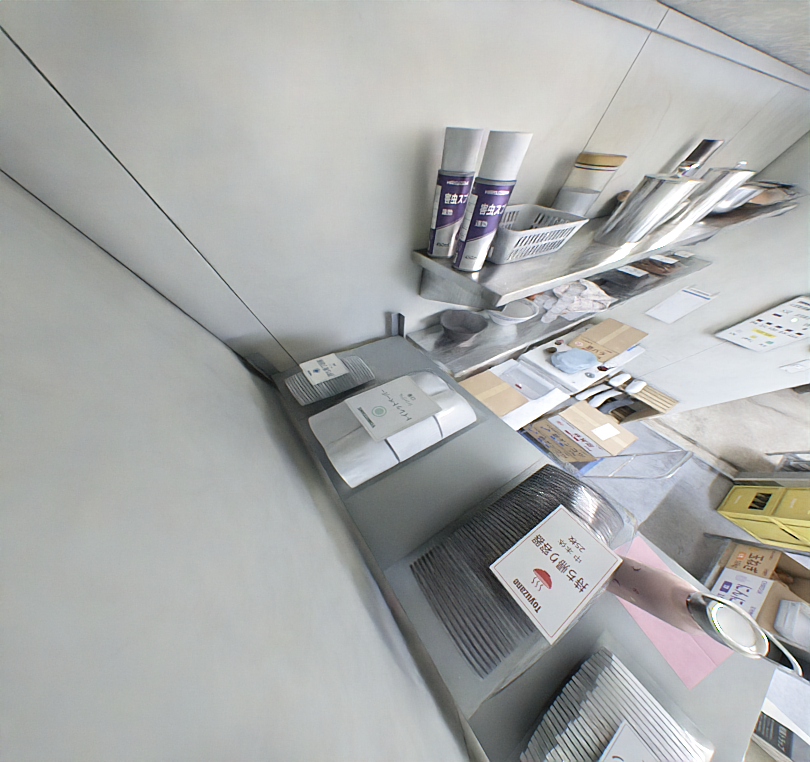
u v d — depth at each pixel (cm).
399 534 38.5
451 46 27.9
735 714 27.8
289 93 25.1
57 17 17.1
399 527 39.1
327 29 22.9
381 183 37.0
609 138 51.4
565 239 50.3
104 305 21.3
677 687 29.0
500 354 76.2
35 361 12.7
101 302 21.2
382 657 23.5
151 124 22.7
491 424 53.2
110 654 8.4
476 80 31.8
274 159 28.8
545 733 25.3
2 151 20.3
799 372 140.3
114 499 11.7
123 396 16.4
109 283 24.5
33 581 7.9
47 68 18.4
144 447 15.2
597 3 30.6
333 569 26.4
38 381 12.2
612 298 104.0
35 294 15.6
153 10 18.4
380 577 38.3
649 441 221.6
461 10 26.0
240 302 42.4
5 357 11.6
